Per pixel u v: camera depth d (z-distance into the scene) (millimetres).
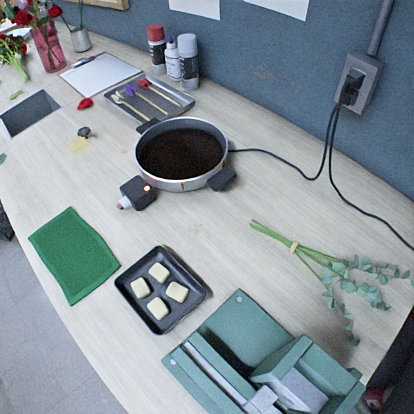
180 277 488
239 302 451
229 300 454
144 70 917
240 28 632
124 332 439
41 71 1007
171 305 460
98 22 1114
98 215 574
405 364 699
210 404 363
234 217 559
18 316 1333
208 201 584
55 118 788
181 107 764
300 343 232
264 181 609
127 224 559
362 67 430
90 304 467
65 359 1214
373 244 511
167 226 553
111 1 892
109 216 572
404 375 397
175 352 374
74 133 736
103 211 580
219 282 485
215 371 367
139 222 561
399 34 375
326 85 567
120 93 781
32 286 1436
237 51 692
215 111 757
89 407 1087
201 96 802
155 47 805
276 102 712
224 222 554
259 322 431
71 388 1134
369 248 506
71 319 451
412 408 308
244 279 486
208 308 460
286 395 260
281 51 595
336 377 212
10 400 1074
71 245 531
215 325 432
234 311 443
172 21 786
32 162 681
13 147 726
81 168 655
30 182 640
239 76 749
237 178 616
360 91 464
